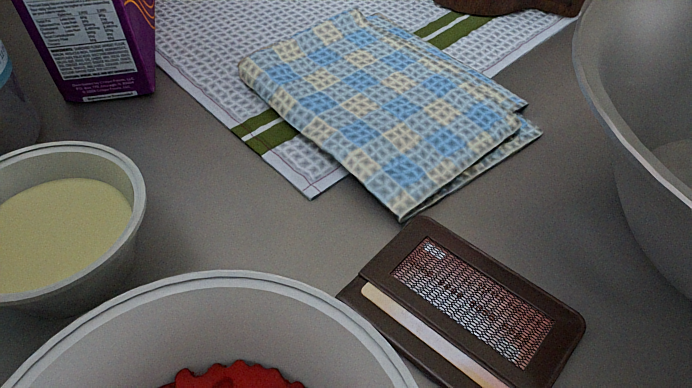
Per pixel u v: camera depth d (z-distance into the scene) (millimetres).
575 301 261
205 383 205
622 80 300
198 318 201
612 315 256
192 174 315
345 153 306
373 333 181
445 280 260
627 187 249
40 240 247
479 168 320
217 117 349
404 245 273
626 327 252
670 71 326
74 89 348
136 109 356
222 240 282
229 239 282
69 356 179
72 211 259
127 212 260
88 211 260
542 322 245
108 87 352
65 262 239
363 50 380
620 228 294
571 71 400
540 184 317
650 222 241
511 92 373
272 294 195
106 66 340
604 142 345
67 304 234
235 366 210
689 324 254
